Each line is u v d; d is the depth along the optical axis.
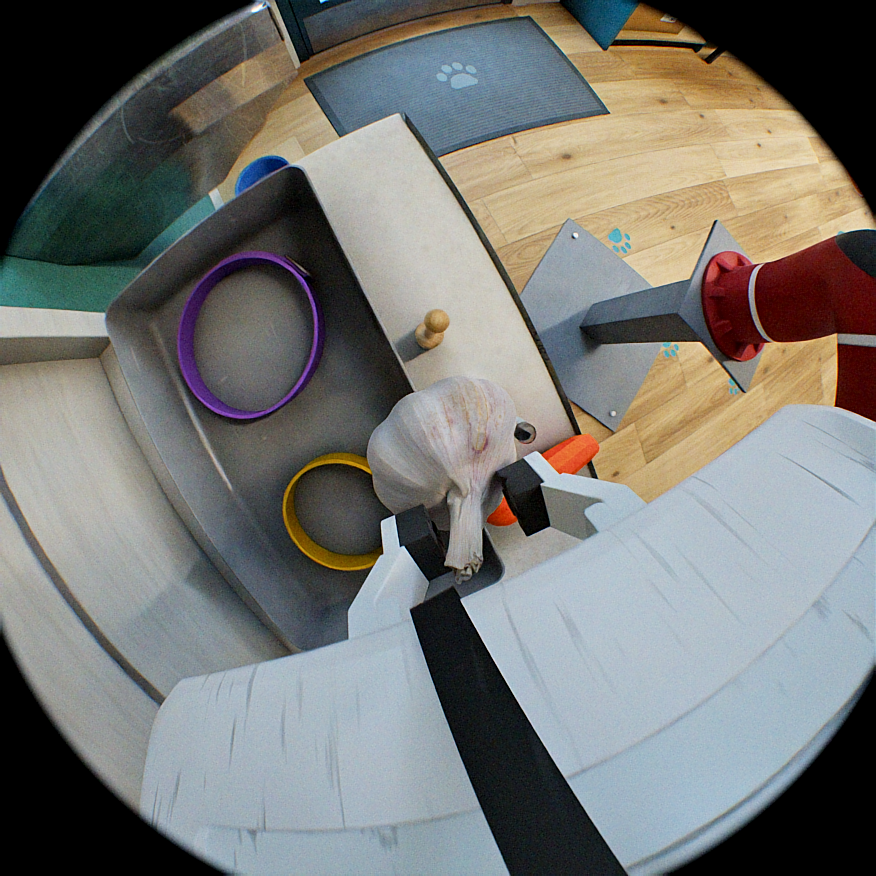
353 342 0.255
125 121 0.133
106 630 0.146
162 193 0.263
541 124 0.852
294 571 0.298
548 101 0.823
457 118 0.834
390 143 0.217
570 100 0.823
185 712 0.050
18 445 0.127
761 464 0.055
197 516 0.221
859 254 0.159
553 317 1.024
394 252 0.243
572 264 0.985
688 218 0.965
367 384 0.263
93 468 0.195
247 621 0.296
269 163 0.672
